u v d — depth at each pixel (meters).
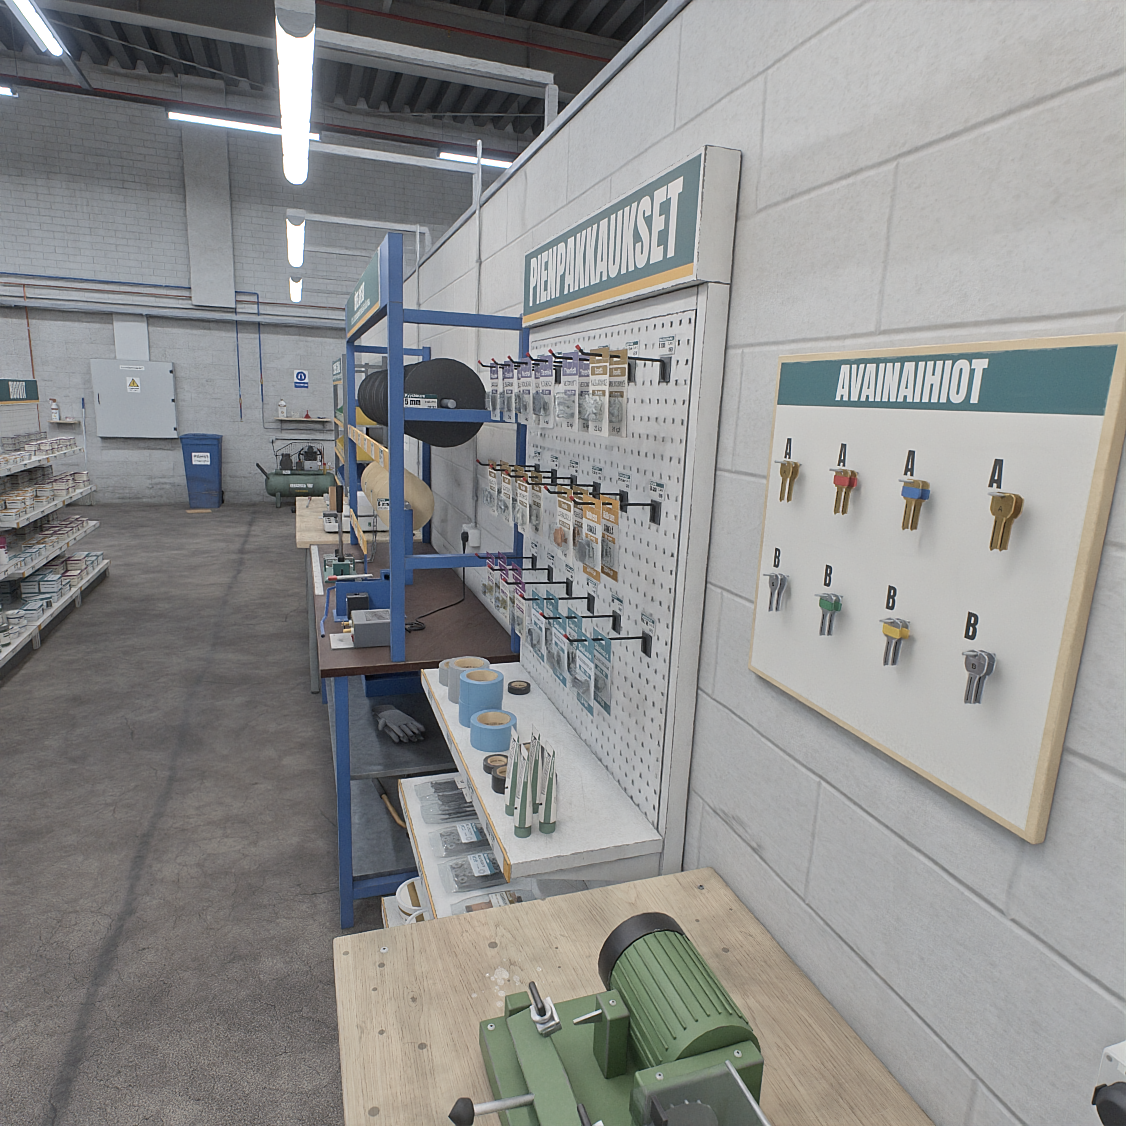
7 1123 1.749
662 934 0.913
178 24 7.103
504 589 1.974
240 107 10.205
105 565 6.499
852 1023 1.007
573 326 1.784
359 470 6.651
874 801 0.954
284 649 5.003
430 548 4.004
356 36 2.033
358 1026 0.971
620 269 1.468
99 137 9.768
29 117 9.490
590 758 1.725
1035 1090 0.753
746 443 1.199
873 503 0.912
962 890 0.829
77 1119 1.765
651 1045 0.802
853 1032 0.993
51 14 8.409
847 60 0.955
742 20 1.170
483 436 2.894
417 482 3.216
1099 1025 0.689
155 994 2.136
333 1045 1.993
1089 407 0.660
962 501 0.790
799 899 1.108
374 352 3.844
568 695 2.032
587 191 1.802
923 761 0.852
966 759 0.796
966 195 0.794
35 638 4.804
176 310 10.473
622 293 1.463
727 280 1.215
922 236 0.851
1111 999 0.678
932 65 0.830
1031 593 0.718
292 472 10.881
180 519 9.654
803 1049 0.964
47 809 3.031
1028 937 0.754
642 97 1.507
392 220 11.133
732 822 1.277
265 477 11.324
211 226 10.257
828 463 0.987
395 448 2.152
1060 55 0.693
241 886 2.613
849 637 0.961
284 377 11.112
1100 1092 0.624
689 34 1.324
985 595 0.767
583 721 1.810
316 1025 2.054
